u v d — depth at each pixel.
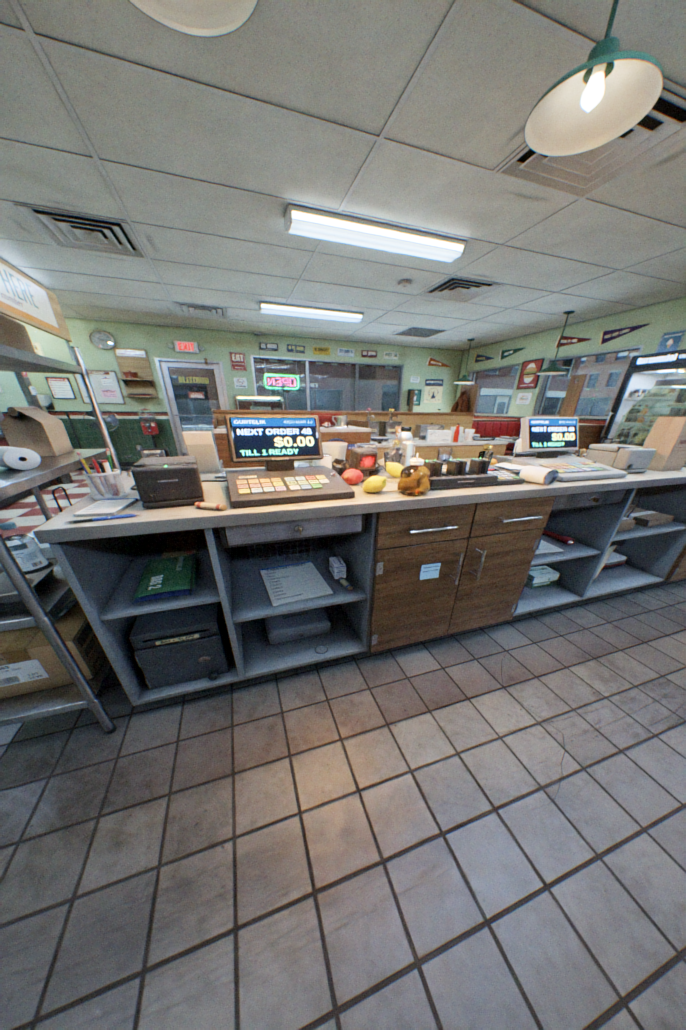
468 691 1.178
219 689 1.172
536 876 0.711
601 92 0.933
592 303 3.575
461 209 1.939
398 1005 0.555
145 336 4.791
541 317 4.133
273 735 1.010
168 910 0.656
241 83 1.204
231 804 0.833
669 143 1.440
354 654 1.348
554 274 2.838
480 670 1.274
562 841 0.770
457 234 2.215
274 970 0.588
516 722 1.063
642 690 1.192
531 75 1.160
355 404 6.308
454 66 1.134
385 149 1.500
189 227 2.172
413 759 0.946
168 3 0.733
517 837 0.776
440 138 1.435
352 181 1.713
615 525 1.426
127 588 0.995
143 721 1.049
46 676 0.953
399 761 0.940
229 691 1.165
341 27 1.023
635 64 0.881
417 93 1.232
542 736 1.018
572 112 1.025
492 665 1.300
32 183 1.763
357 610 1.283
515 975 0.586
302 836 0.773
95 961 0.595
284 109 1.302
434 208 1.933
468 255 2.511
